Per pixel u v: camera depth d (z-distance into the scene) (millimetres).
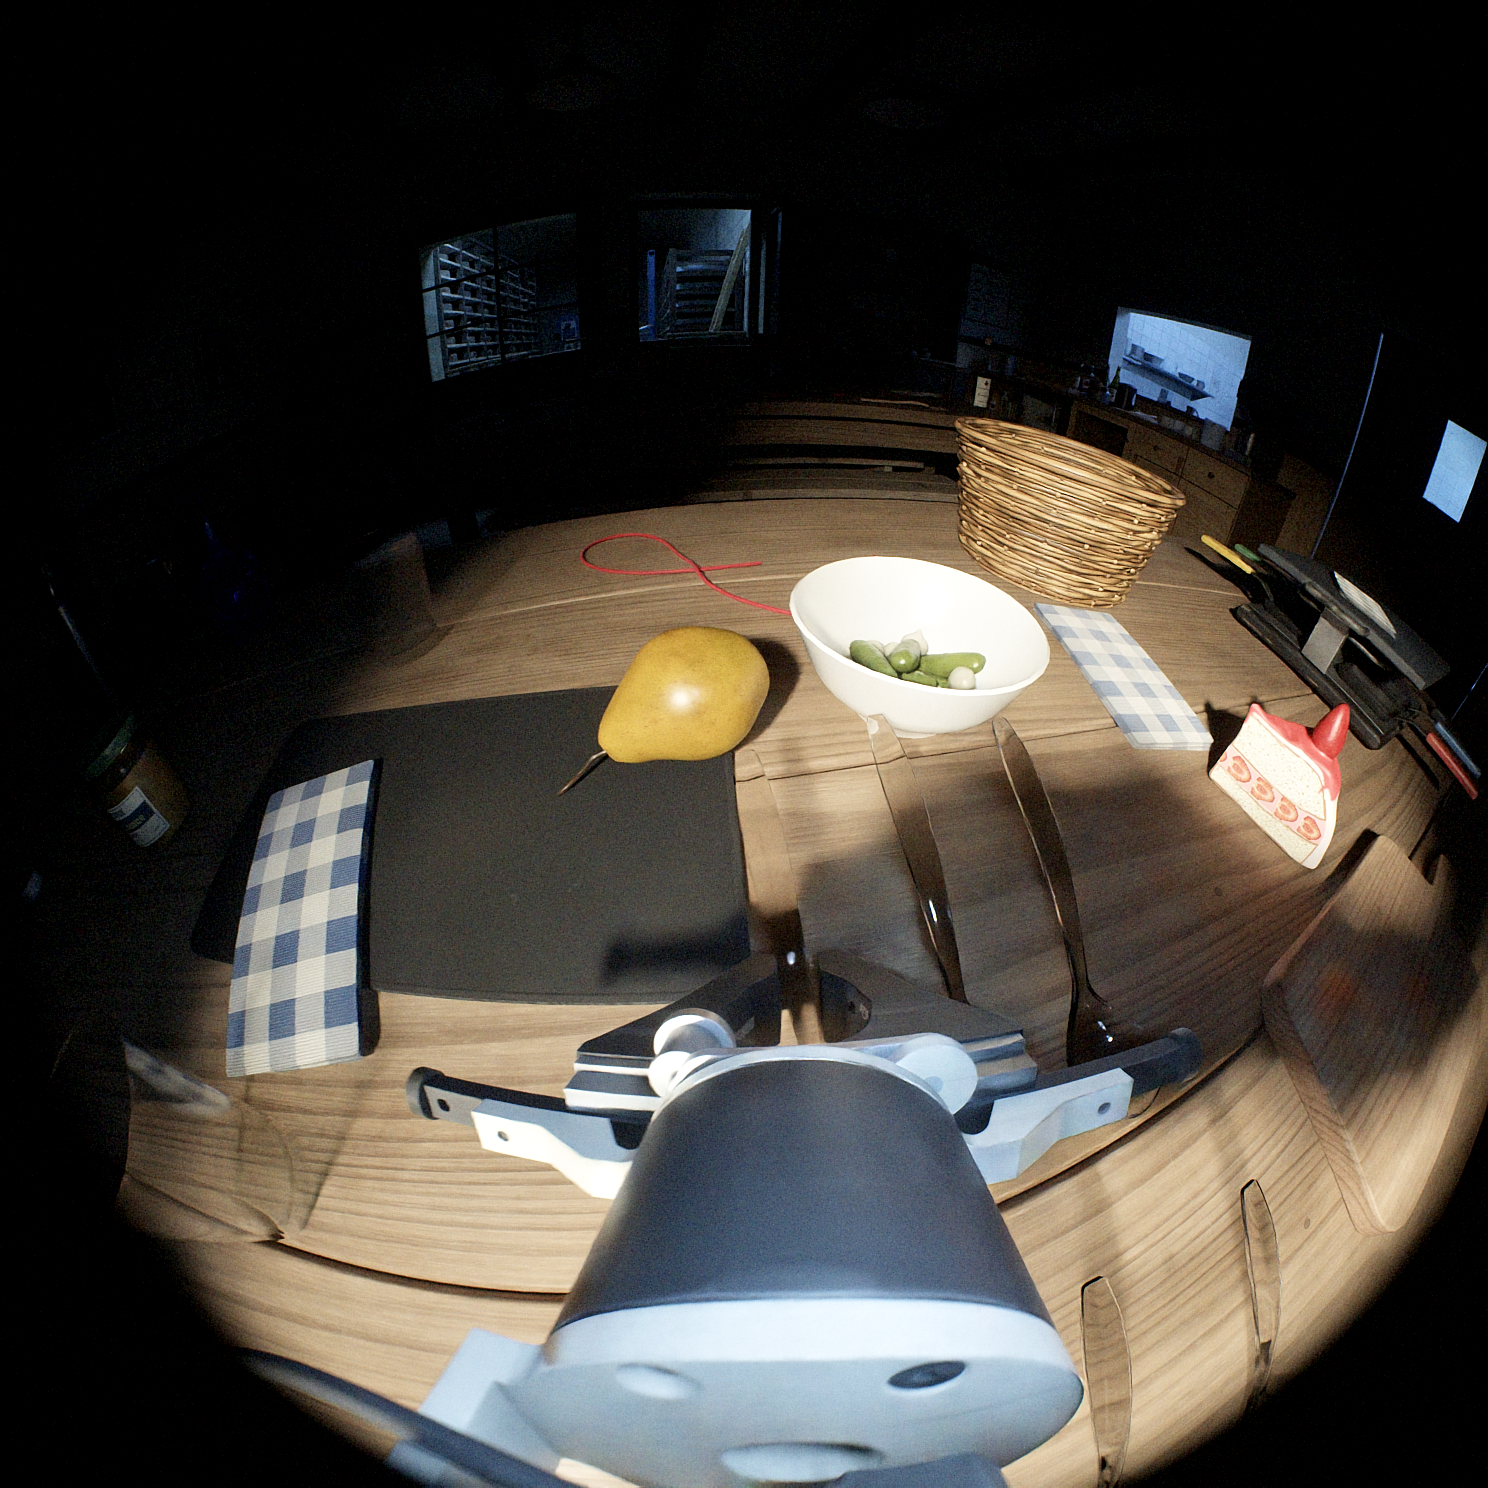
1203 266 1413
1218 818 248
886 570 310
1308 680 371
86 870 151
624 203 1966
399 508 3080
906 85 664
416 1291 83
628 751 236
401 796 235
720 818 237
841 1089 60
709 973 185
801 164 1928
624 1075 94
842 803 251
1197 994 173
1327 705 362
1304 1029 134
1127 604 444
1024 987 185
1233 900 207
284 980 147
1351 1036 123
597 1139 76
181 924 156
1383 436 950
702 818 237
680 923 199
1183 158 803
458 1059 153
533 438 1255
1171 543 659
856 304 2697
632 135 1559
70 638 284
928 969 192
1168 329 2945
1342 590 319
